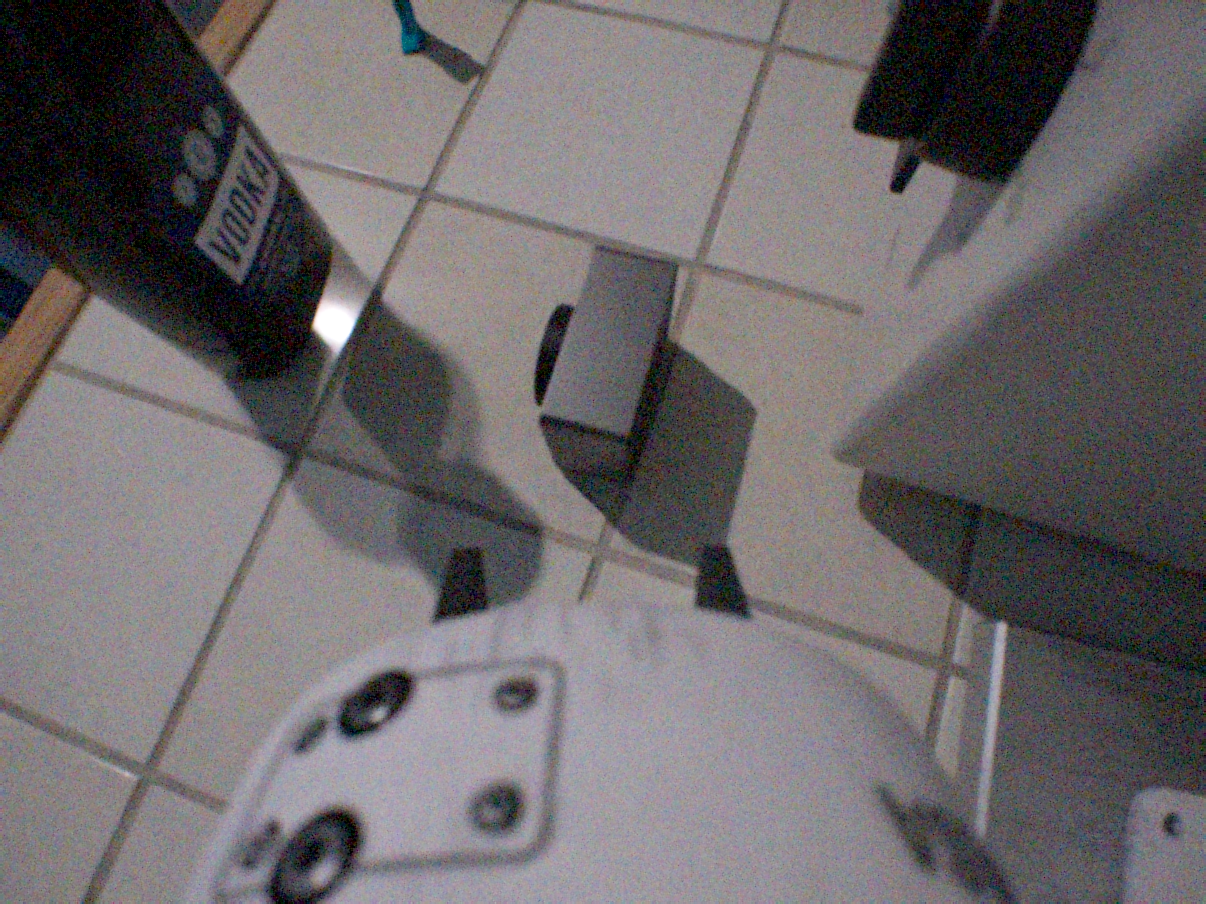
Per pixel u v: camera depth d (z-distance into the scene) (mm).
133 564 188
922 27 92
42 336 211
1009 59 86
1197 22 59
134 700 177
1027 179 90
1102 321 86
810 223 210
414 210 219
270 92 237
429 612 180
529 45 237
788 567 178
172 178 138
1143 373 93
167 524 191
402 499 189
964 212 114
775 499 184
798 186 214
